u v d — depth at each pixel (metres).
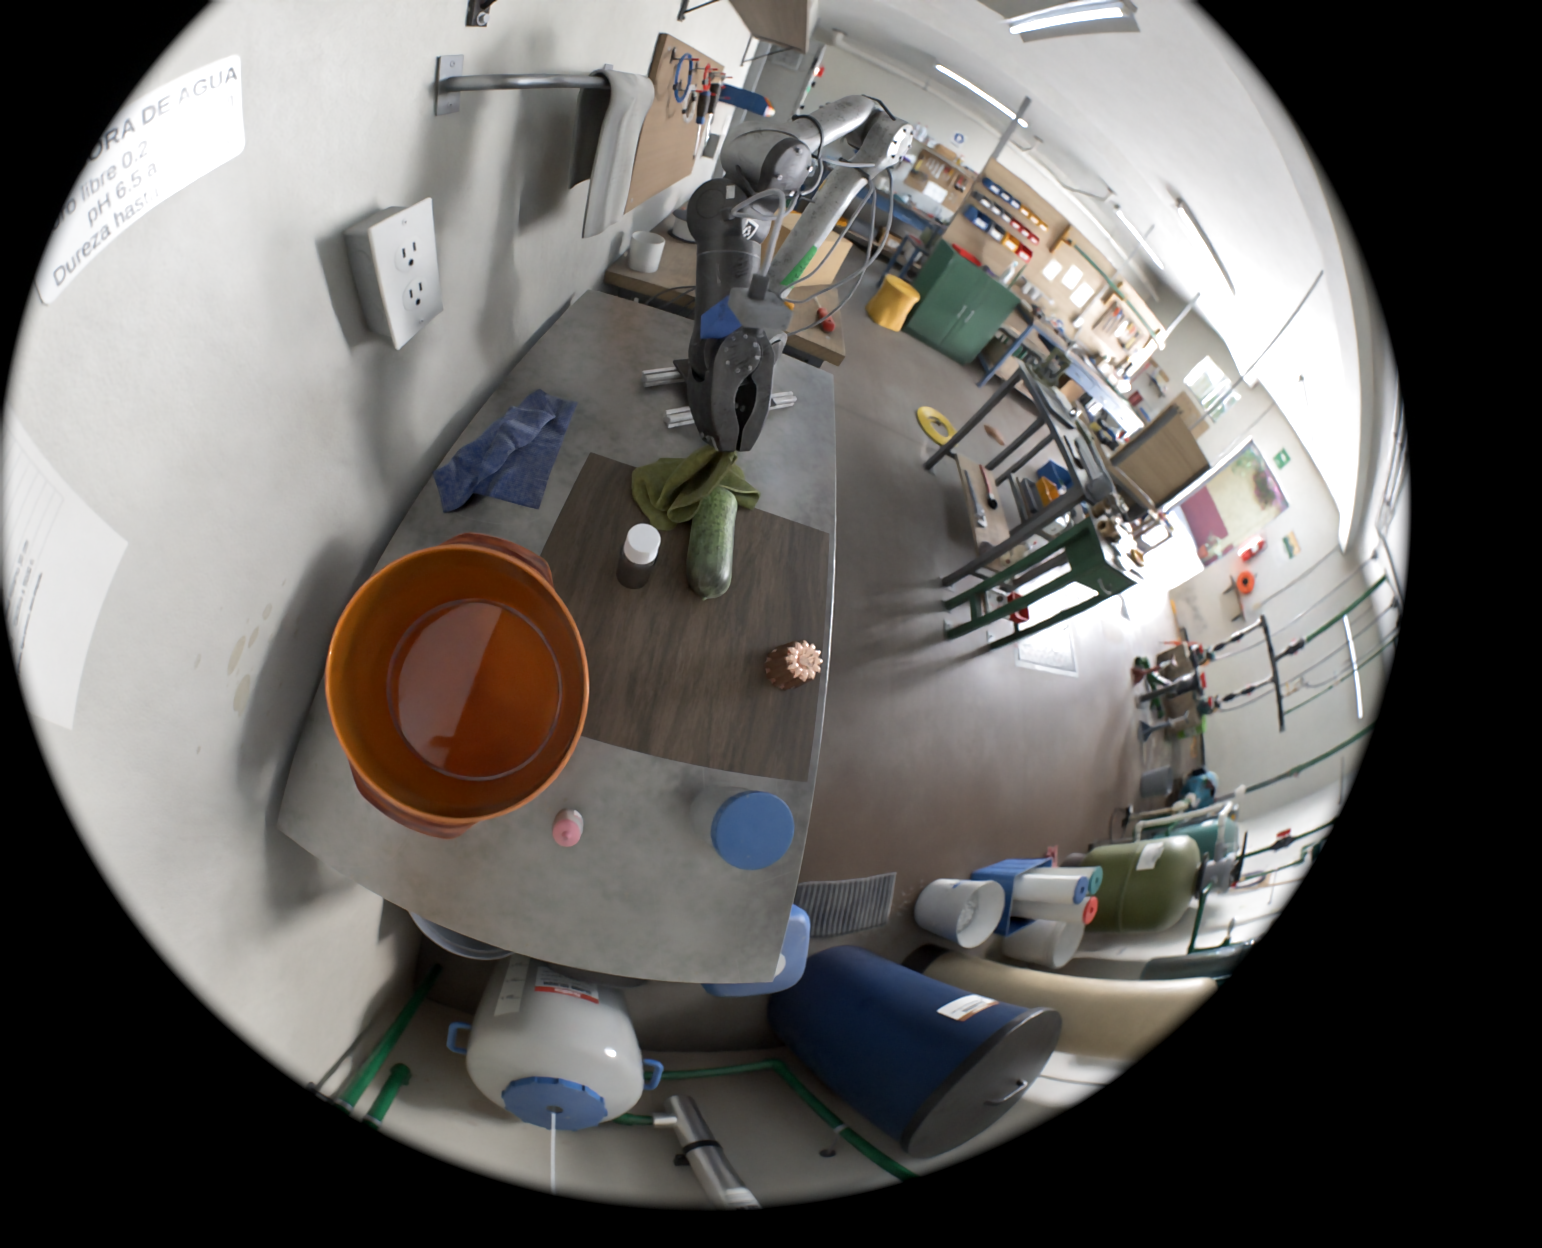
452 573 0.356
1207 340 2.433
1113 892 0.604
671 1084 0.315
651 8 0.333
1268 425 1.527
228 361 0.135
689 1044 0.506
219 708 0.149
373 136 0.157
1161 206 1.307
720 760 0.367
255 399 0.171
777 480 0.595
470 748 0.303
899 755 1.251
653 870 0.290
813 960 0.724
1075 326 2.845
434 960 0.503
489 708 0.329
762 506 0.561
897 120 0.314
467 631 0.361
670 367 0.638
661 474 0.520
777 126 0.279
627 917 0.255
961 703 1.432
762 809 0.270
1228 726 1.387
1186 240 1.350
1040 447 1.968
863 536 1.774
